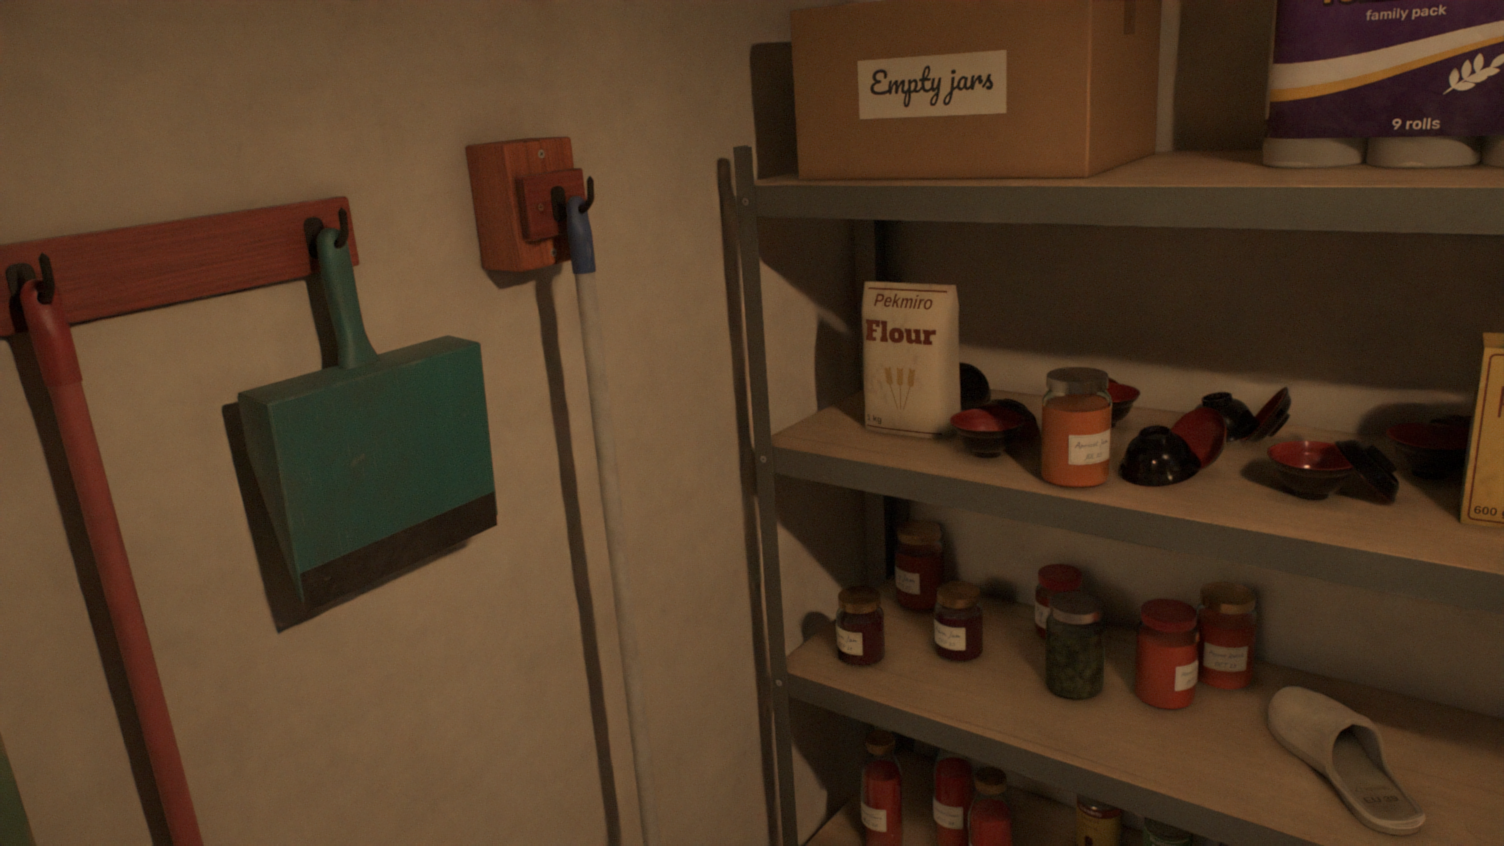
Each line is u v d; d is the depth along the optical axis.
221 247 1.005
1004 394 1.785
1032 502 1.390
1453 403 1.430
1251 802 1.366
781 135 1.696
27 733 0.944
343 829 1.216
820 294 1.841
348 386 1.044
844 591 1.748
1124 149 1.400
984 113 1.336
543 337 1.357
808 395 1.852
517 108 1.279
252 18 1.019
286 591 1.122
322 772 1.184
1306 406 1.539
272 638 1.116
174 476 1.016
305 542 1.040
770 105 1.664
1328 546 1.189
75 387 0.885
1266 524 1.242
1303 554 1.207
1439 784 1.375
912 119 1.391
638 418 1.517
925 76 1.364
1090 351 1.705
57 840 0.975
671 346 1.553
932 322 1.550
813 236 1.802
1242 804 1.364
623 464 1.505
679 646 1.657
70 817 0.981
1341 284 1.469
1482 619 1.482
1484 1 1.090
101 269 0.926
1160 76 1.531
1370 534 1.199
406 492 1.123
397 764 1.263
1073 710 1.582
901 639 1.810
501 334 1.304
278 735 1.136
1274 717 1.482
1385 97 1.166
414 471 1.126
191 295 0.989
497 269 1.251
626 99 1.419
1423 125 1.149
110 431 0.966
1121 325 1.664
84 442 0.895
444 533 1.174
